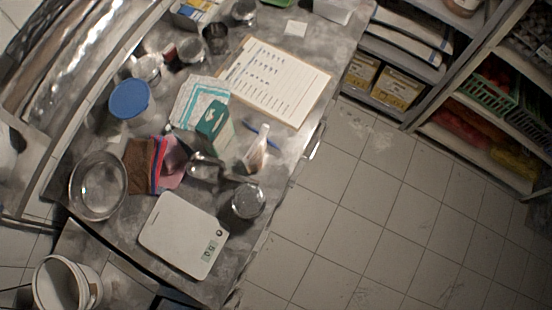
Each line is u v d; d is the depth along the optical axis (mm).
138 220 842
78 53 457
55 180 798
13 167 438
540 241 1661
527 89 1226
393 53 1393
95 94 856
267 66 977
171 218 828
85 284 689
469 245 1678
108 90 876
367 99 1807
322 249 1690
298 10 1054
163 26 976
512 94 1280
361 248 1689
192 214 831
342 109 1929
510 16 789
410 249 1682
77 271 672
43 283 685
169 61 946
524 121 1264
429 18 1201
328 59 992
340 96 1955
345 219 1737
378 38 1417
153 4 541
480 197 1765
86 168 847
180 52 908
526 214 1698
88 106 849
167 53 913
